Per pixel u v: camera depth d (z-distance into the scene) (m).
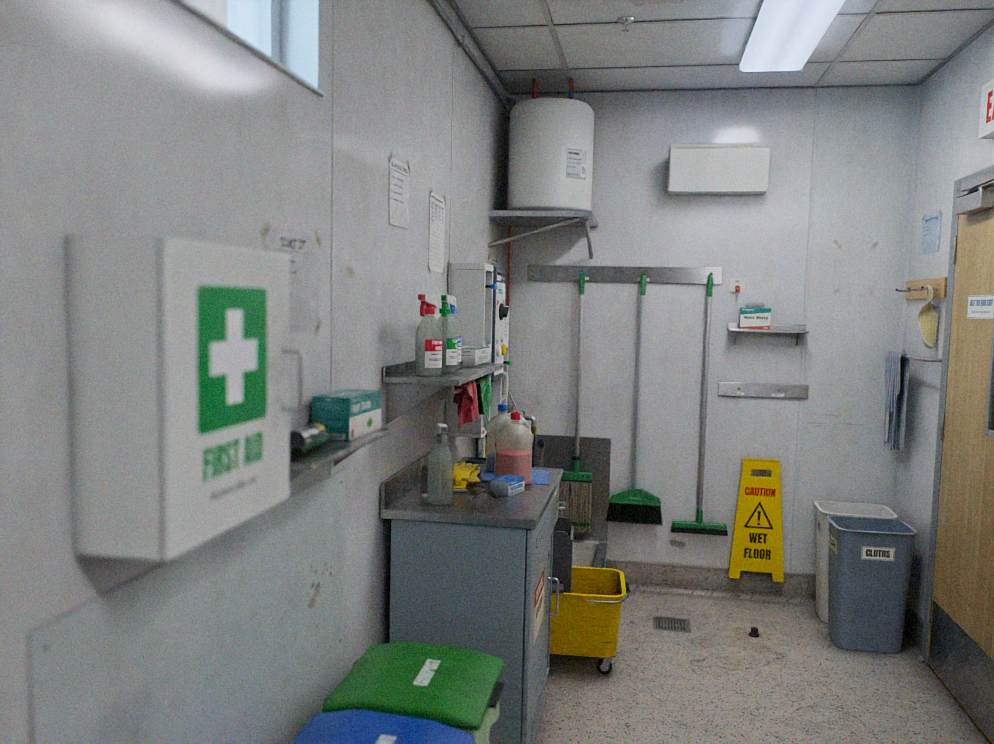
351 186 2.137
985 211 3.129
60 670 1.116
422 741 1.659
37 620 1.075
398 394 2.473
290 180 1.775
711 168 4.063
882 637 3.675
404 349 2.662
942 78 3.687
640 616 4.048
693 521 4.369
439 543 2.447
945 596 3.382
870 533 3.629
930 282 3.694
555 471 3.086
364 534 2.344
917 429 3.840
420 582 2.467
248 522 1.636
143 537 1.113
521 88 4.259
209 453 1.200
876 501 4.196
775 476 4.222
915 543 3.806
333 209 2.017
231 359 1.253
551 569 3.158
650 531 4.414
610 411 4.402
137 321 1.090
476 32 3.400
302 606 1.917
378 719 1.734
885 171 4.067
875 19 3.141
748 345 4.249
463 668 2.001
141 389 1.097
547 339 4.432
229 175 1.519
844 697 3.243
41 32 1.042
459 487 2.698
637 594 4.359
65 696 1.127
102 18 1.155
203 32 1.413
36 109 1.038
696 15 3.147
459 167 3.322
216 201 1.477
